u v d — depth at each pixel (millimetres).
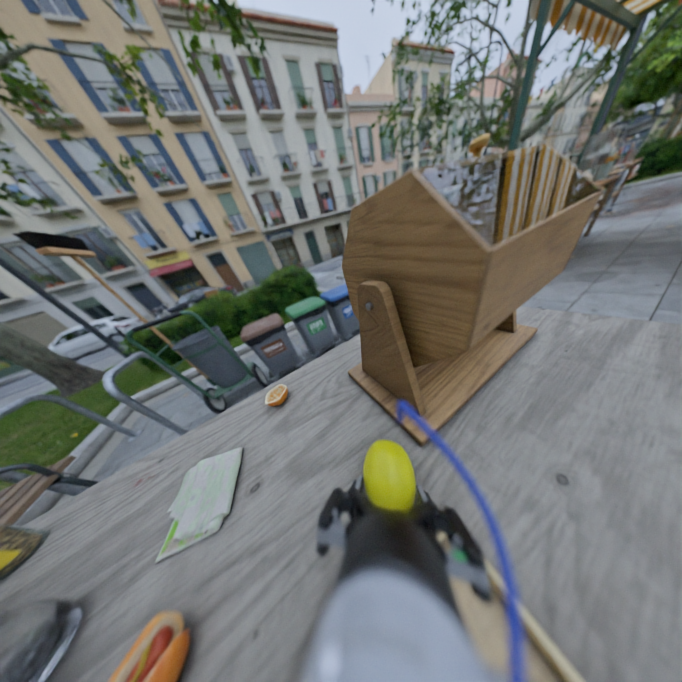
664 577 146
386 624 58
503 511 200
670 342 308
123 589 236
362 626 58
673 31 8519
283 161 12531
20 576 285
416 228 173
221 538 252
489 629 145
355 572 84
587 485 199
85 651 199
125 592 232
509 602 75
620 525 171
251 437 393
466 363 374
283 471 309
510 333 414
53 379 2986
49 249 900
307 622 175
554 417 263
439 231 156
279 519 252
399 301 248
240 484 311
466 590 163
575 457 220
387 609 62
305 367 576
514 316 398
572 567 160
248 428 419
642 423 229
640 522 170
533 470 221
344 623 62
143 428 1795
